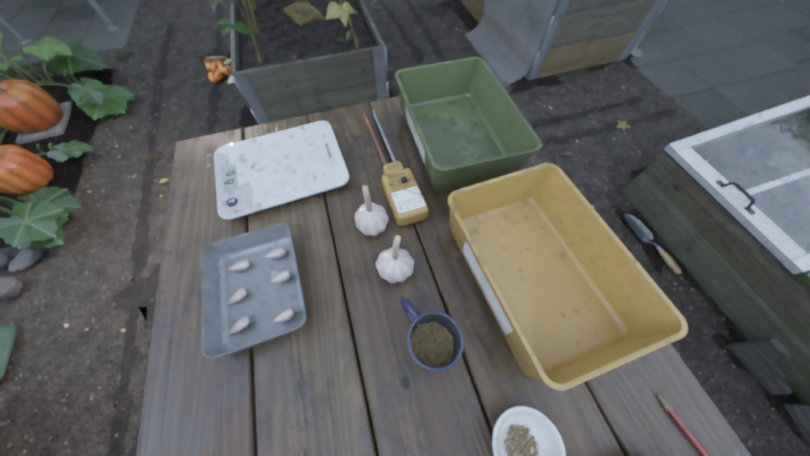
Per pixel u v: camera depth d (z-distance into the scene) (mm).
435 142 536
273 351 364
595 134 1684
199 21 2415
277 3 1818
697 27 2231
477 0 2250
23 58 1964
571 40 1770
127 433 1008
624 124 1708
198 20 2424
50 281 1292
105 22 2431
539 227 443
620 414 324
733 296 1122
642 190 1364
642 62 2017
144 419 330
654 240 1332
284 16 1741
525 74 1936
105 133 1765
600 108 1794
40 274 1310
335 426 324
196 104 1886
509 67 2014
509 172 470
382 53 1498
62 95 1866
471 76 569
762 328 1060
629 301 352
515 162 446
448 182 448
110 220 1449
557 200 419
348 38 1604
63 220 1326
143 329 1179
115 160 1654
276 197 460
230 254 427
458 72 556
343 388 342
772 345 975
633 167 1554
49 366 1116
